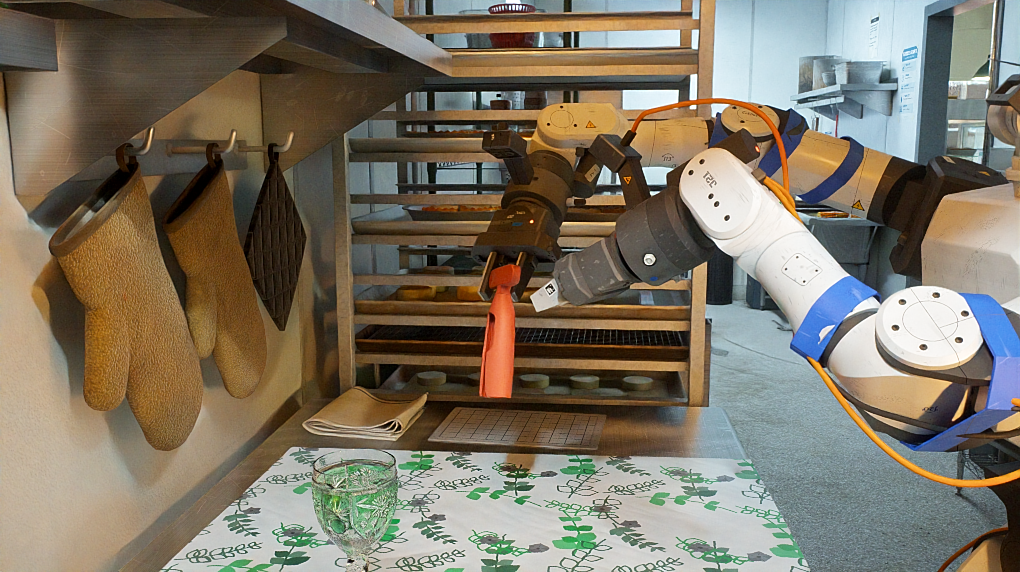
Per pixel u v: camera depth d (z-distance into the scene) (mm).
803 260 804
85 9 977
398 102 2109
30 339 895
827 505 3453
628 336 1866
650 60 1595
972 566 1087
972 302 700
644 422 1534
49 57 667
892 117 5827
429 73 1560
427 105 2808
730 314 7307
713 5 1529
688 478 1275
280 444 1426
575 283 967
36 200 901
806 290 786
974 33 7371
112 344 901
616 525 1119
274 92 1491
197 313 1108
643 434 1471
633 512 1158
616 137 997
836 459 3955
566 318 1677
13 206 866
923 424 730
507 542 1072
